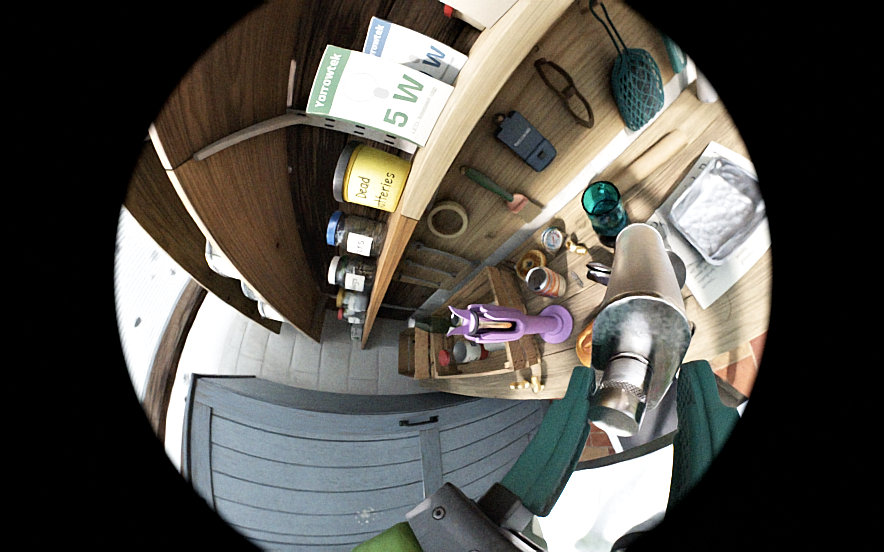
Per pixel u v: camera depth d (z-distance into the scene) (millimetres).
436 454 433
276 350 647
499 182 329
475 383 544
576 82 118
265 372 544
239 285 346
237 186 113
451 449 471
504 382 433
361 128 208
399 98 83
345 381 793
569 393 50
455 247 518
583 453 482
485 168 300
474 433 550
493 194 357
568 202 383
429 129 107
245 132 75
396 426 448
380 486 281
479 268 661
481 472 435
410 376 709
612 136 182
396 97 82
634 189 190
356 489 240
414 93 82
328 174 280
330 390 716
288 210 291
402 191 176
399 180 167
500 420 636
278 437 227
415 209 128
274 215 239
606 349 53
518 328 235
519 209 359
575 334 293
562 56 86
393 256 180
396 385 933
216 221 94
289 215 303
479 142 251
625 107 100
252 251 193
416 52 78
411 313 1073
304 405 365
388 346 1056
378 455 357
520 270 462
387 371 959
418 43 69
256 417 216
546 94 154
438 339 672
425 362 705
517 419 674
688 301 93
